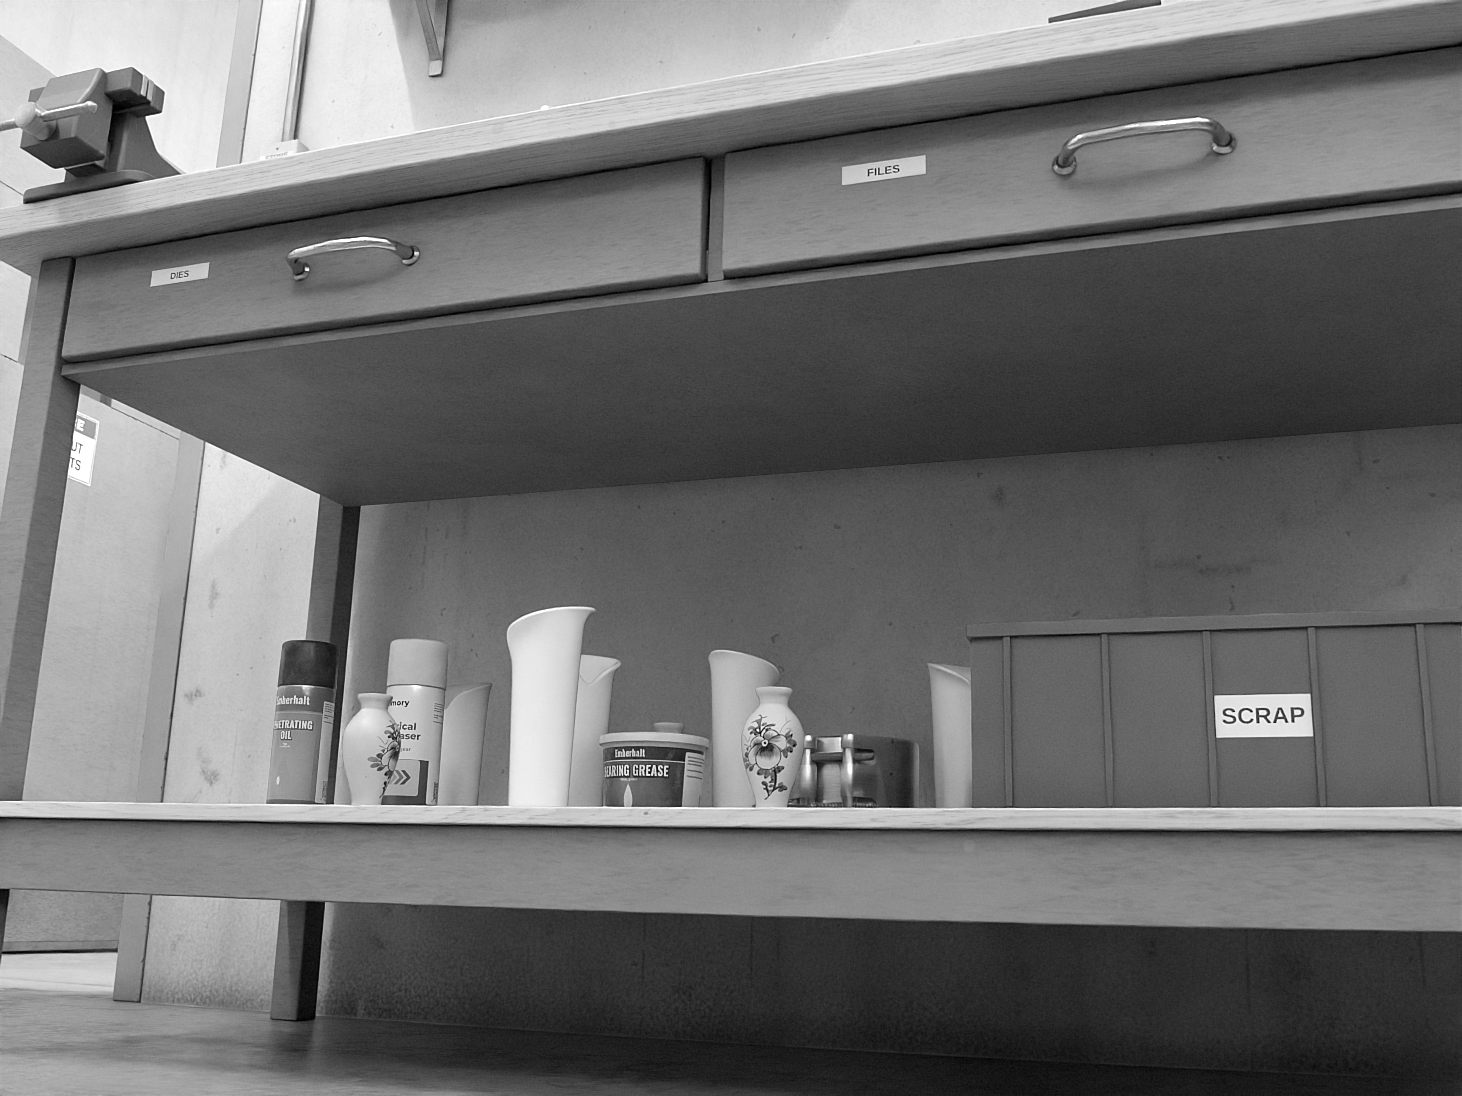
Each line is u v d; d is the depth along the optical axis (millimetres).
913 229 1217
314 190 1395
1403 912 980
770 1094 1288
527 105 2202
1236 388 1475
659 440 1696
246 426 1684
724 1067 1491
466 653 2006
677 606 1916
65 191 1488
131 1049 1464
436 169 1350
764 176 1278
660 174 1315
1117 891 1047
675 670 1895
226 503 2212
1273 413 1545
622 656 1925
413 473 1855
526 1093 1247
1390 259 1174
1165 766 1181
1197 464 1732
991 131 1214
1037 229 1179
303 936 1878
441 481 1888
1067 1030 1627
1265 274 1210
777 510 1901
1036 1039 1636
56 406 1520
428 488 1922
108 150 1502
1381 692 1145
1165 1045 1589
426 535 2075
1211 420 1573
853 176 1248
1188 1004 1591
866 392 1519
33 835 1390
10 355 3273
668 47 2140
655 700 1894
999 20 1966
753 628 1872
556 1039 1736
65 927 3349
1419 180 1084
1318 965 1557
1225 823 1026
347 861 1266
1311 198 1110
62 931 3339
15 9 3692
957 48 1181
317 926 1906
